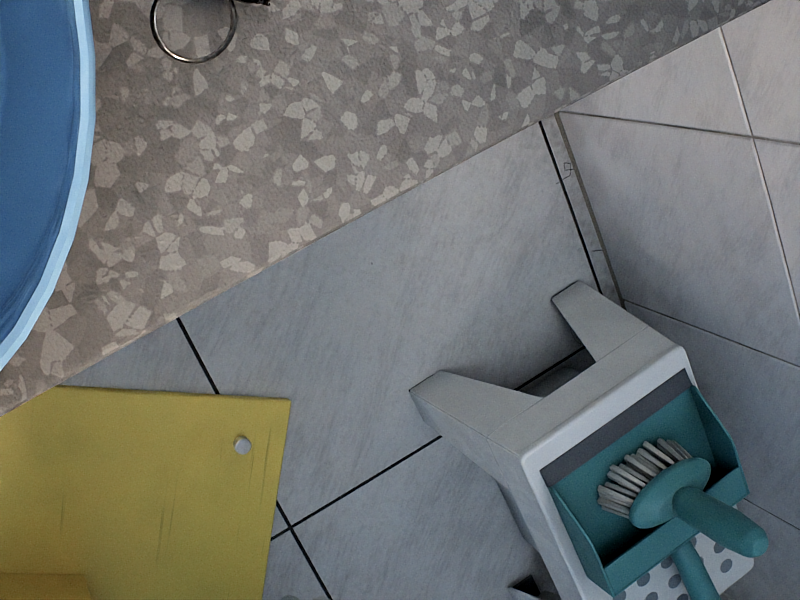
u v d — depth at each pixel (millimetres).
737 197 971
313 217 261
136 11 233
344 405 1176
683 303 1163
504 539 1306
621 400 1056
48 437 1038
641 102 1034
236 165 250
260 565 1165
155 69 237
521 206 1209
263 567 1167
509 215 1205
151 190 243
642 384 1062
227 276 255
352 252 1139
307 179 258
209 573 1143
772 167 901
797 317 979
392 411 1202
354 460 1197
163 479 1098
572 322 1188
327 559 1212
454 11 263
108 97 235
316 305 1136
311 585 1212
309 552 1200
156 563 1115
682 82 956
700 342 1172
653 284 1203
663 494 1008
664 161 1053
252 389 1128
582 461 1048
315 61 252
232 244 254
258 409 1123
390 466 1218
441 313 1198
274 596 1196
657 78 988
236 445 1111
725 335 1116
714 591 1086
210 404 1100
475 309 1215
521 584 1328
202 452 1108
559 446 1038
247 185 252
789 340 1010
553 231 1233
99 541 1084
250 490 1140
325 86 254
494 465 1099
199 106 243
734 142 932
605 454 1060
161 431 1085
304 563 1201
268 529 1159
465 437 1125
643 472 1045
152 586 1119
